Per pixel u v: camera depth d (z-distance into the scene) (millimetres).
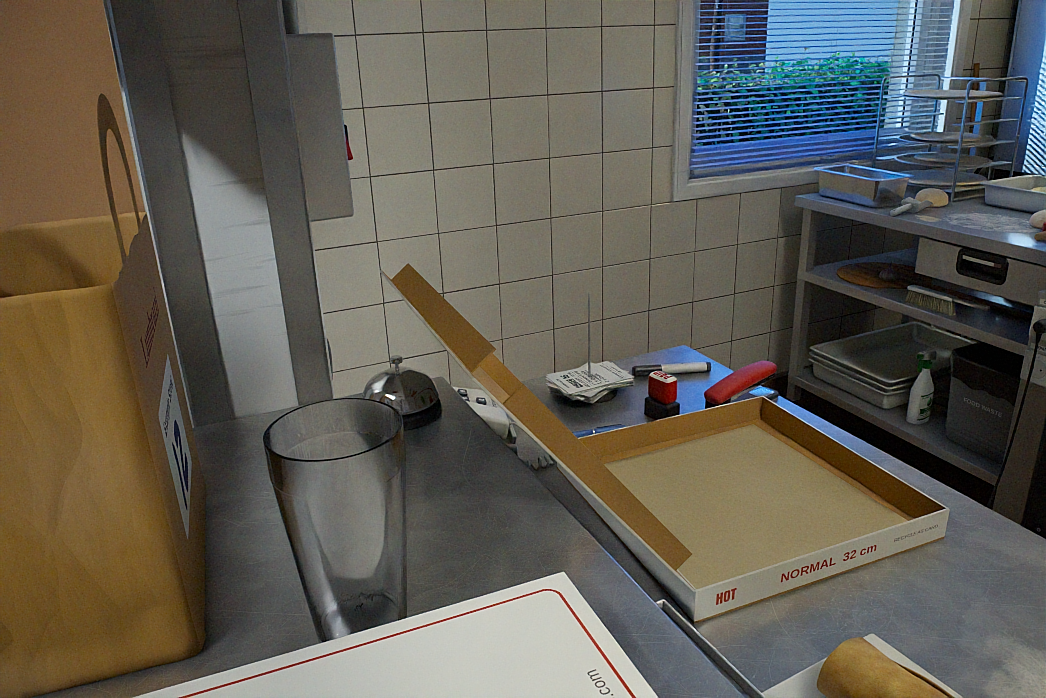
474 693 425
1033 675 683
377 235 2403
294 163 803
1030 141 3204
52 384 430
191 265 793
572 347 2838
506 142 2482
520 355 2756
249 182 794
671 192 2803
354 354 2495
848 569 829
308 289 851
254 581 591
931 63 3246
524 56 2416
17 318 413
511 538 632
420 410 816
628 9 2510
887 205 2627
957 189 2696
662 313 2960
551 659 447
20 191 1974
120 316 433
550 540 627
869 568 834
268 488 718
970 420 2457
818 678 641
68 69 1934
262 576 597
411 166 2379
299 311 855
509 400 608
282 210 813
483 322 2653
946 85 3212
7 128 1919
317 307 861
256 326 843
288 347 866
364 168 2321
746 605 786
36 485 445
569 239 2690
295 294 847
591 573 586
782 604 787
